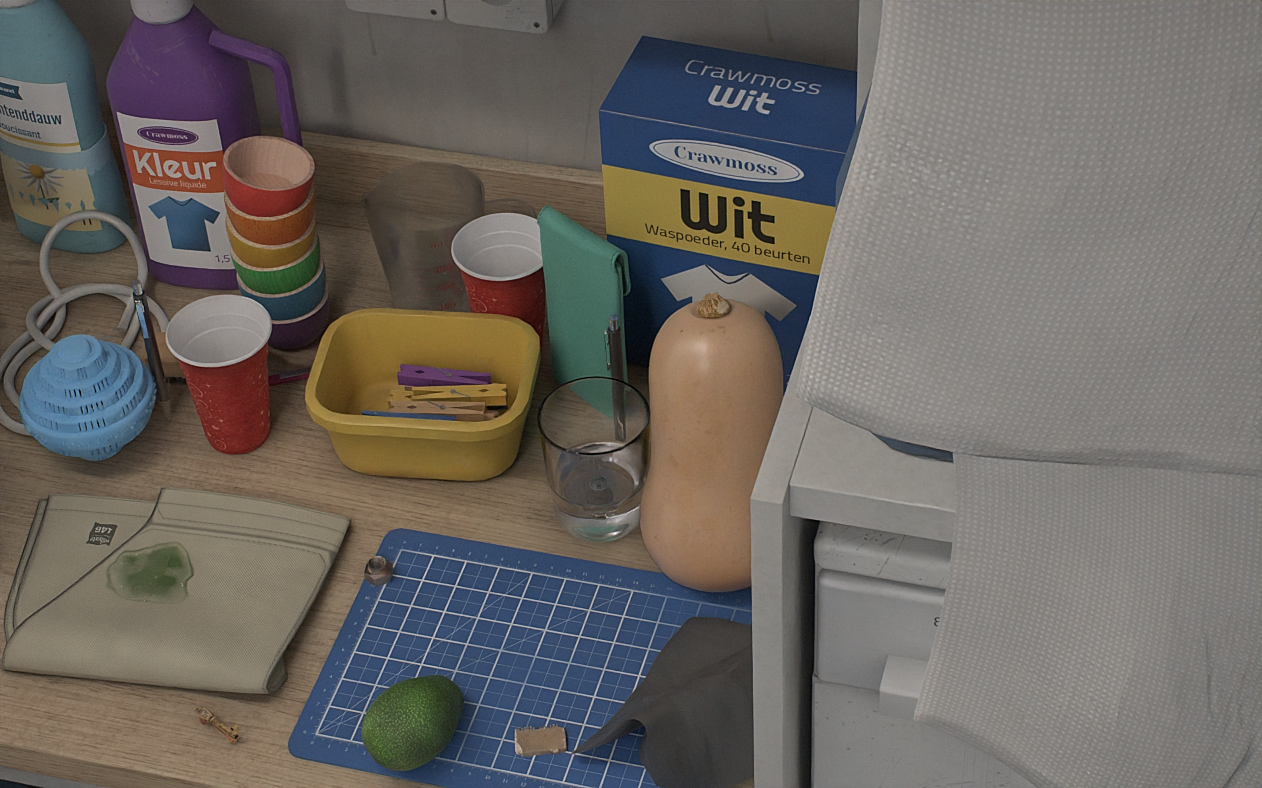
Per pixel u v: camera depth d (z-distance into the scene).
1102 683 0.447
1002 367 0.365
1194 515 0.409
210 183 1.974
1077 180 0.337
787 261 1.834
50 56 1.964
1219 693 0.438
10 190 2.085
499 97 2.045
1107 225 0.342
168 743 1.703
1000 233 0.346
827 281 0.373
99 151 2.038
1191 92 0.327
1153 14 0.320
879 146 0.348
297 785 1.672
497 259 1.960
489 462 1.854
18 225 2.115
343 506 1.864
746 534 1.718
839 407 0.386
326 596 1.797
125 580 1.774
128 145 1.967
